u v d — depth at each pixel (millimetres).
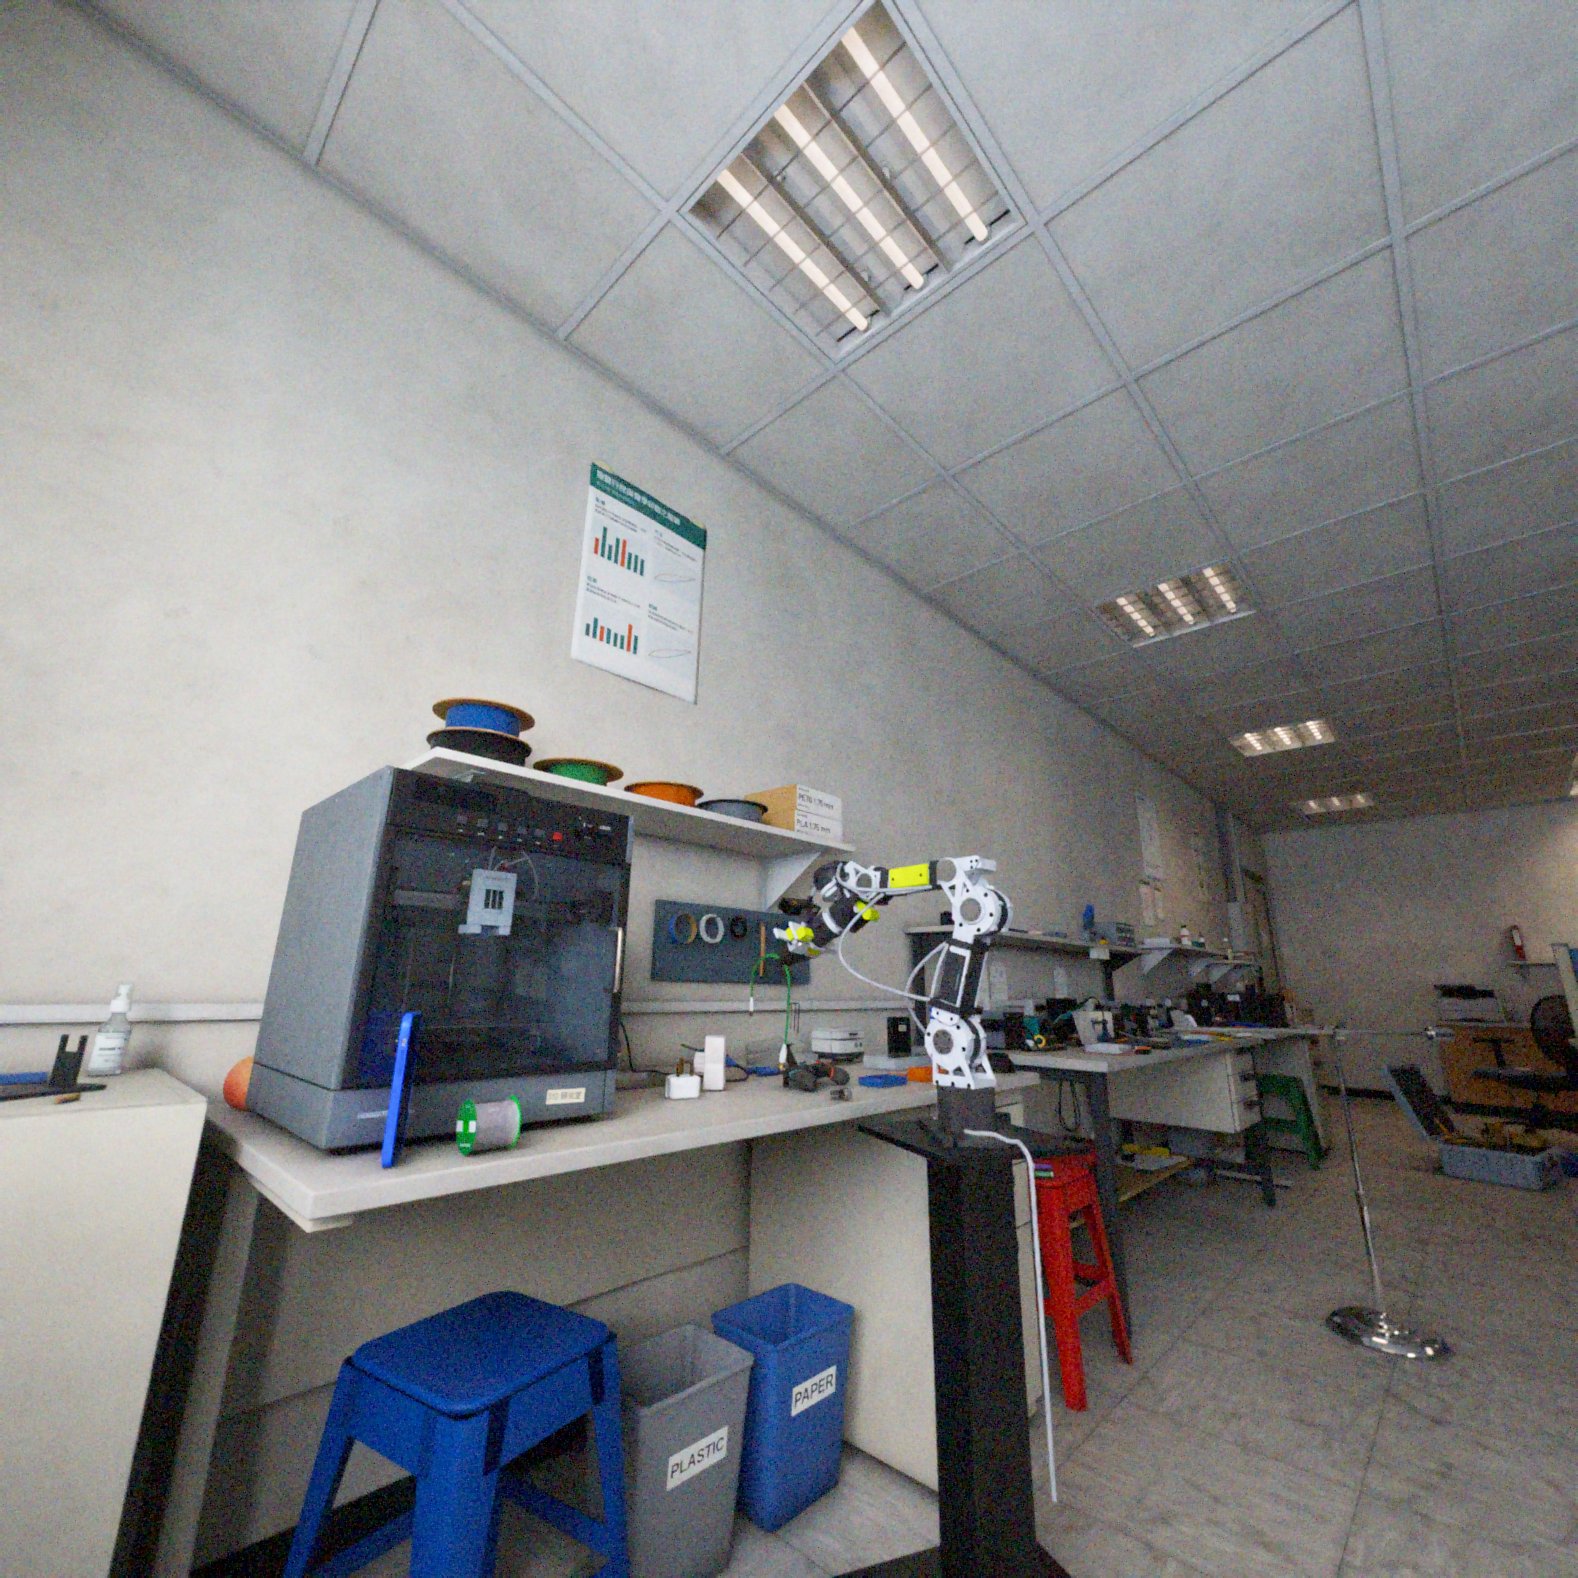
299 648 1389
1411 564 2942
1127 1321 1983
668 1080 1315
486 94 1434
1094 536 2795
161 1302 781
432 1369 916
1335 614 3338
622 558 2009
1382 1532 1302
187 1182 813
